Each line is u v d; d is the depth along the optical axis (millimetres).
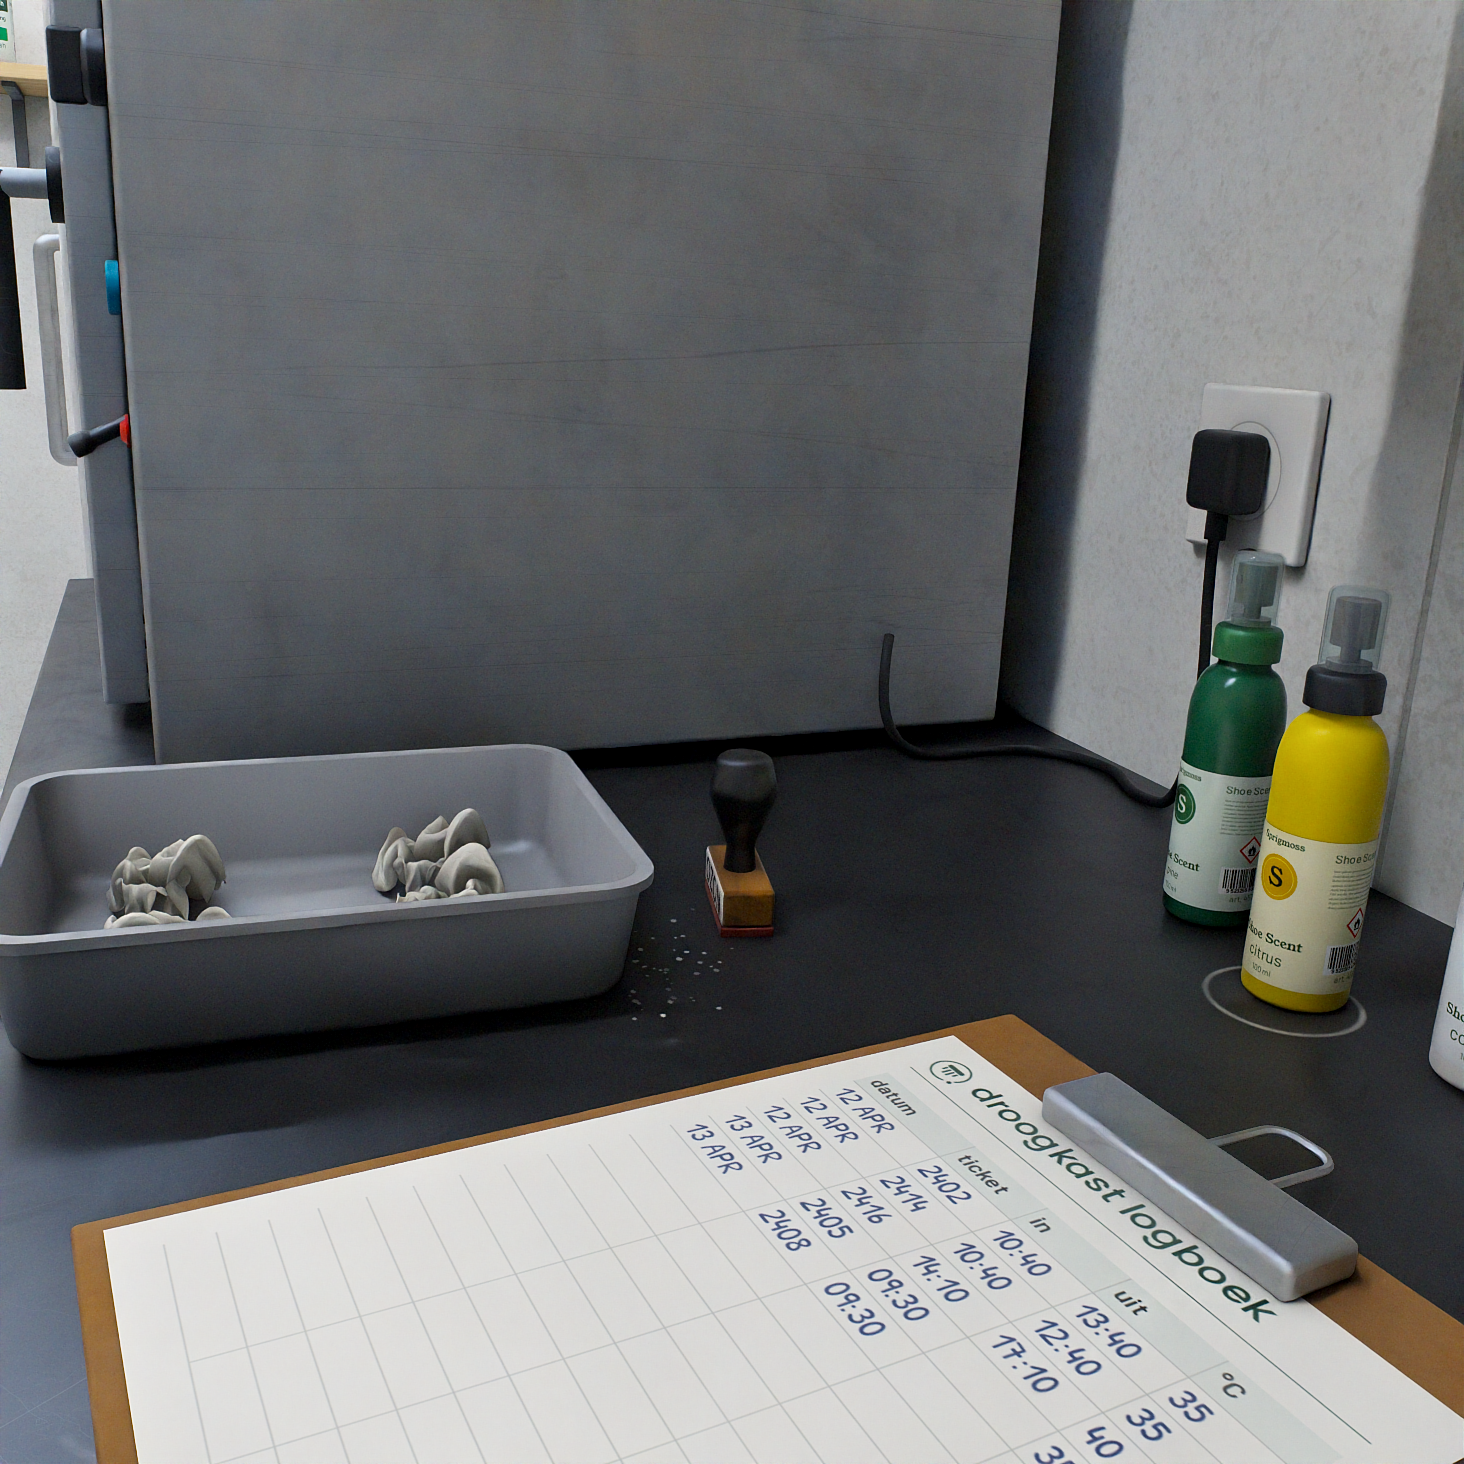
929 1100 452
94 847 592
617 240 703
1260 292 706
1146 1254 380
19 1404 316
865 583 808
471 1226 380
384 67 642
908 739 866
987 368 798
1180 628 781
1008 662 947
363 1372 325
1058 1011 526
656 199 704
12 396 2488
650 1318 347
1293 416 679
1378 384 641
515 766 647
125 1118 430
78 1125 425
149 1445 301
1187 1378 334
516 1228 380
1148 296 787
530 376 706
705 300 728
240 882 604
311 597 697
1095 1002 534
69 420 2533
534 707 756
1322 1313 359
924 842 693
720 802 579
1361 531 657
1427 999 547
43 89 2286
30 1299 350
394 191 659
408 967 482
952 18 734
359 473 689
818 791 763
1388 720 649
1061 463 875
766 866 654
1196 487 711
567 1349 336
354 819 627
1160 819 742
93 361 754
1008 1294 362
